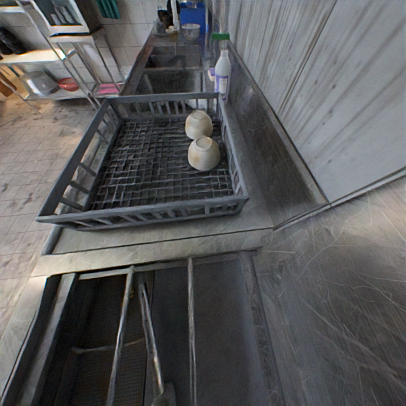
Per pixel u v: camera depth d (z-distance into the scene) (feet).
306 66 0.723
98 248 0.995
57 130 6.008
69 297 0.863
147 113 1.887
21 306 0.819
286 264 0.734
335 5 0.552
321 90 0.650
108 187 1.210
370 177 0.489
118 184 1.226
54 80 6.659
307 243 0.568
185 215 1.020
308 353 0.565
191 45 3.522
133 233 1.052
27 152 5.298
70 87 6.118
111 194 1.196
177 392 0.878
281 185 0.952
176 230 1.070
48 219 0.770
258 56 1.232
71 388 0.940
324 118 0.647
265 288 1.043
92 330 1.144
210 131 1.557
